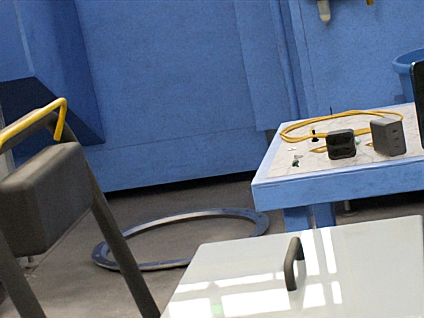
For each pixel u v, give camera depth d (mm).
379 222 1611
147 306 1687
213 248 1645
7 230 1383
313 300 1347
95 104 5171
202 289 1469
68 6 4996
